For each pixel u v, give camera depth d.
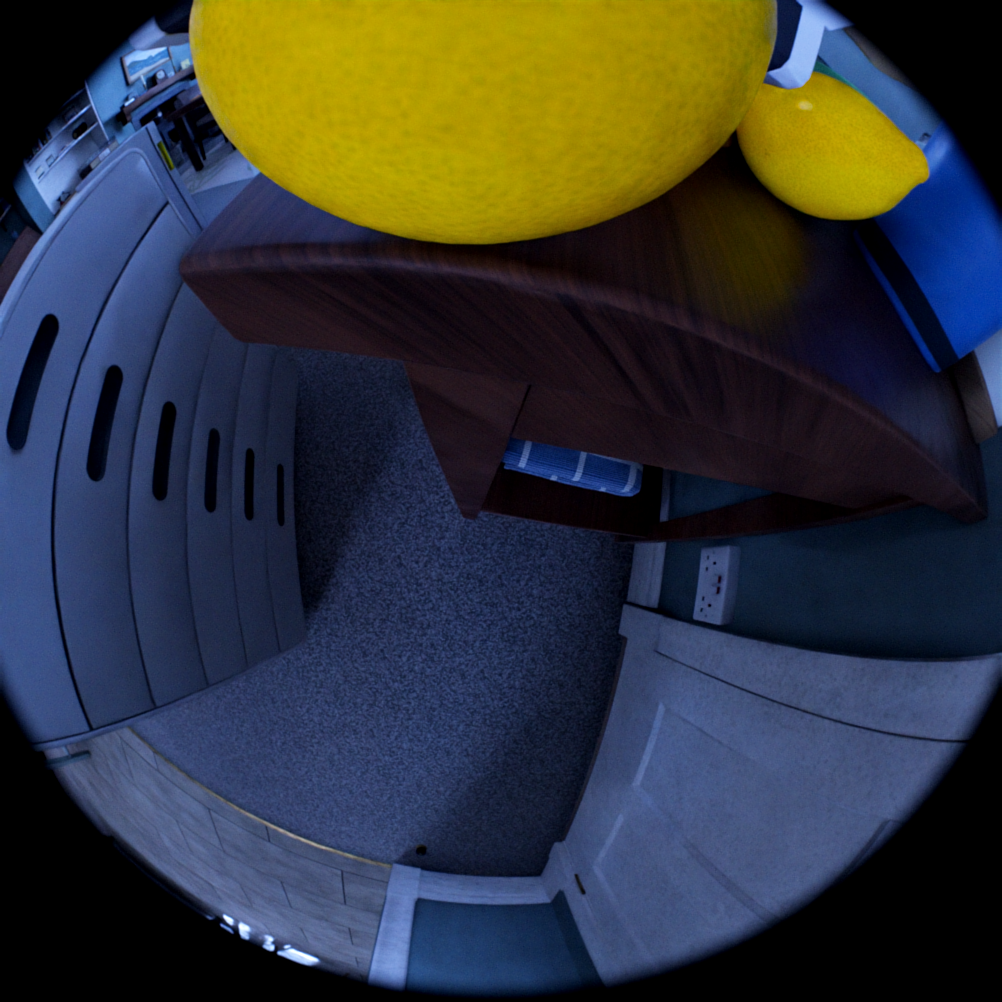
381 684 0.736
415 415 0.963
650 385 0.060
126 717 0.133
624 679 0.751
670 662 0.593
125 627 0.208
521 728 0.728
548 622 0.827
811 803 0.113
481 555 0.867
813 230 0.067
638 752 0.542
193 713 0.585
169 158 0.620
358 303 0.050
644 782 0.471
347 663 0.743
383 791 0.616
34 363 0.104
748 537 0.486
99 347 0.216
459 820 0.600
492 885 0.447
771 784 0.201
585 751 0.709
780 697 0.277
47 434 0.133
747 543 0.485
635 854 0.320
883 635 0.166
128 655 0.193
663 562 0.755
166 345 0.367
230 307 0.052
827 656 0.229
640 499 0.740
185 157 1.644
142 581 0.270
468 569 0.853
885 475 0.065
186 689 0.274
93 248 0.155
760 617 0.397
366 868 0.457
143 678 0.201
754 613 0.414
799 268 0.054
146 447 0.326
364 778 0.625
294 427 0.901
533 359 0.060
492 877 0.493
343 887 0.376
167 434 0.388
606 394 0.066
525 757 0.697
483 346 0.058
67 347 0.155
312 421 0.930
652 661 0.661
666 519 0.788
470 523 0.889
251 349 0.664
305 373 0.973
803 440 0.063
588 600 0.852
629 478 0.659
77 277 0.143
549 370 0.062
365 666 0.747
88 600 0.159
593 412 0.156
